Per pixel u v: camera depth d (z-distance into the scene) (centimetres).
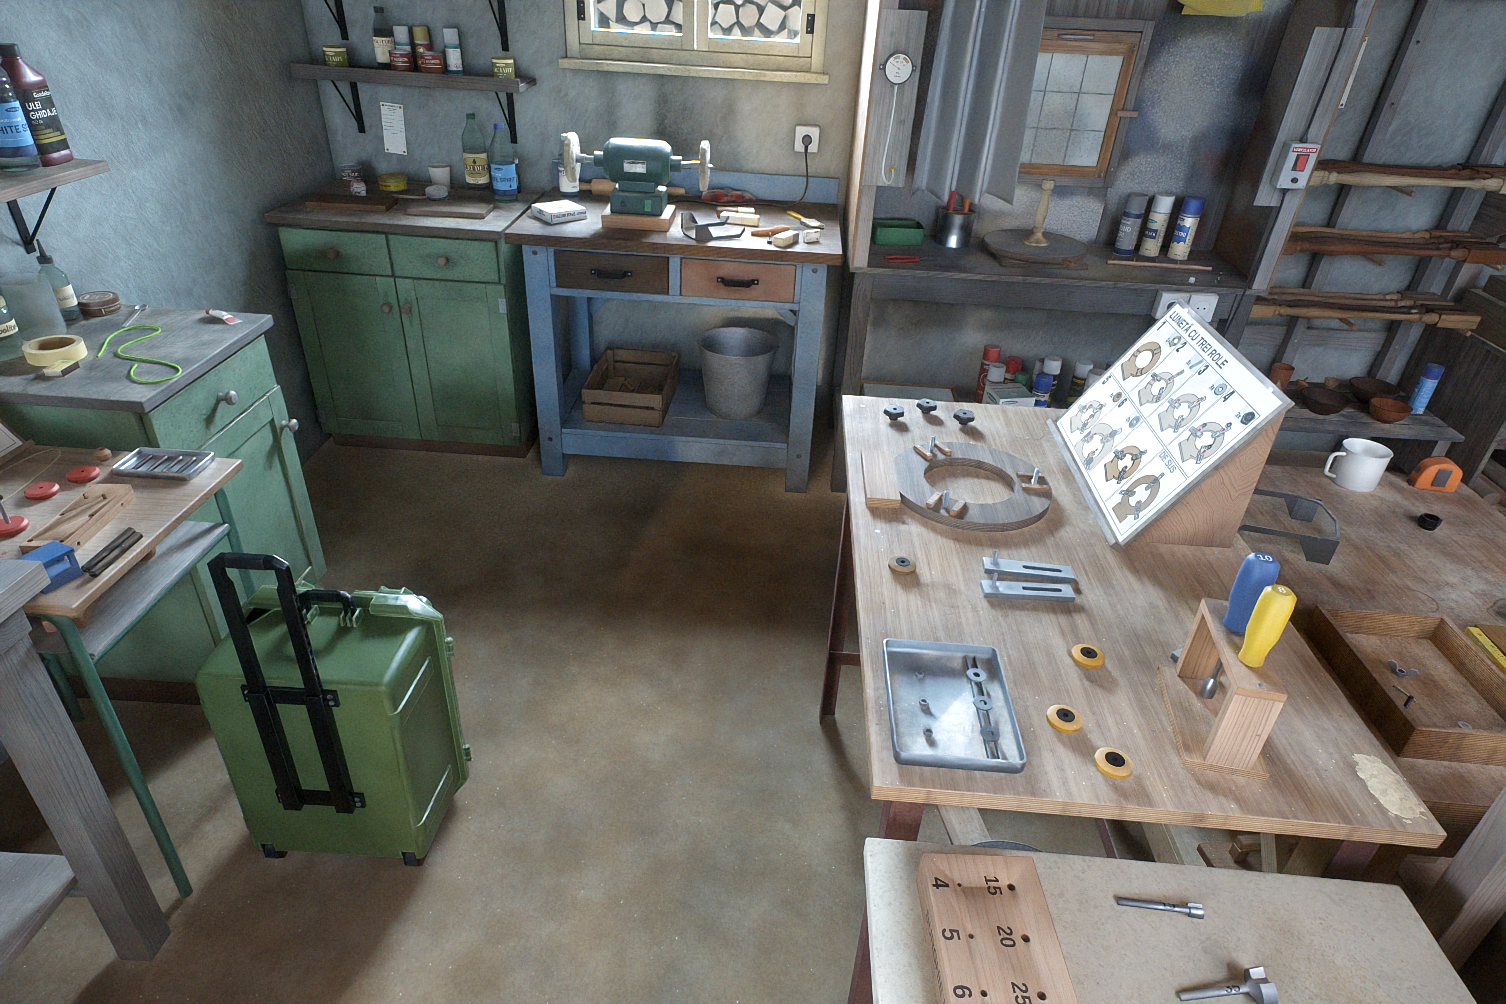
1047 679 116.3
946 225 304.2
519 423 328.5
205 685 162.5
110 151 228.5
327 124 329.5
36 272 208.7
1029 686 115.0
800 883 190.7
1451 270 334.3
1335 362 354.8
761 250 277.7
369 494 313.6
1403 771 119.4
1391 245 305.8
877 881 98.9
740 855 195.8
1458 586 156.3
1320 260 328.9
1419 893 171.0
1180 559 141.5
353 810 176.3
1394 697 123.4
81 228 220.8
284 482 237.5
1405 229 327.6
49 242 211.8
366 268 298.8
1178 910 97.0
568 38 311.7
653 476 333.2
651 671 243.7
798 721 230.4
